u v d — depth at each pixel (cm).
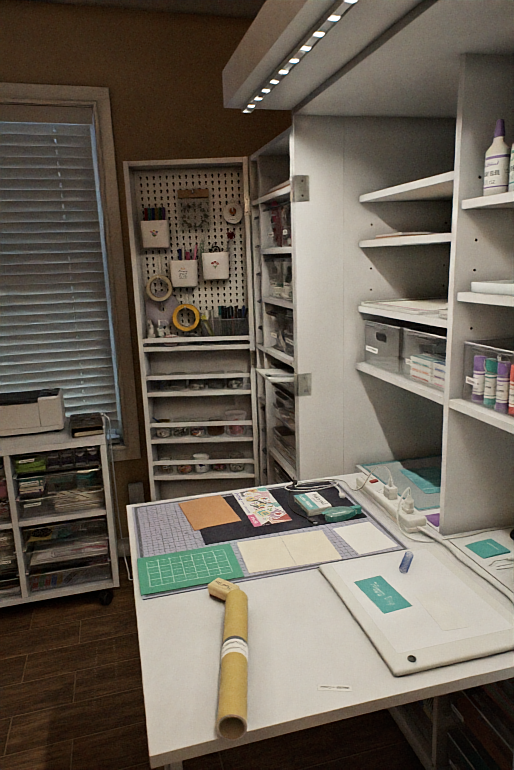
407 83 131.5
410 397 183.9
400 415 184.3
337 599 112.7
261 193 195.8
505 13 95.3
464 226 120.9
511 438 135.7
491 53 114.1
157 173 215.1
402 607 107.5
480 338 127.7
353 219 166.4
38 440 225.1
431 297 175.1
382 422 183.1
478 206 114.3
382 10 96.2
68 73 232.7
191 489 246.0
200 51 243.7
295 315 169.5
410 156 166.9
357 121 160.7
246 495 161.9
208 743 81.2
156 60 240.0
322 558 127.3
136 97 240.9
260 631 104.0
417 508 150.7
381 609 107.1
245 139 255.9
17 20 224.6
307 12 95.7
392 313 152.2
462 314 125.2
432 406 186.7
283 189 170.4
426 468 177.8
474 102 115.7
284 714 85.2
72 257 251.7
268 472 218.7
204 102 248.3
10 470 218.1
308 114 156.3
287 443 204.6
